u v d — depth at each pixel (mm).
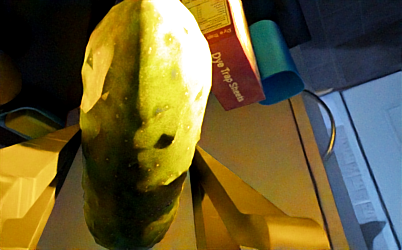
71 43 450
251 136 506
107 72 102
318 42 1865
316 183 436
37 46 448
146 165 121
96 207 142
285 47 421
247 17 445
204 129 553
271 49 413
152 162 121
